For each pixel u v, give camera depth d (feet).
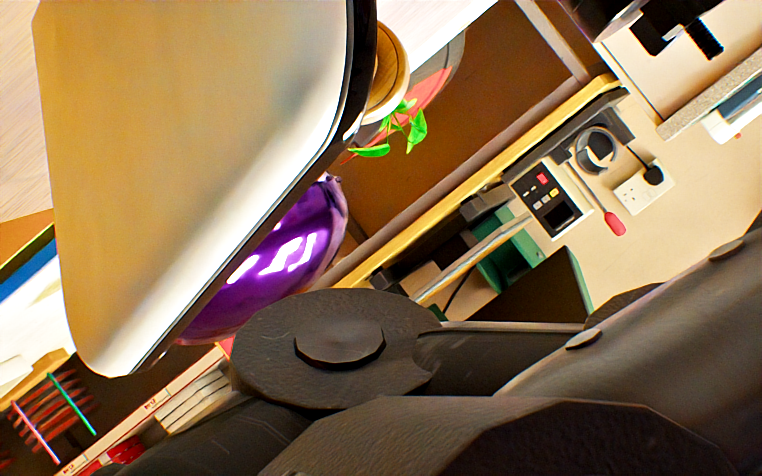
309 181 0.694
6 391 9.386
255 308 8.127
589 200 16.294
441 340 0.429
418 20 1.979
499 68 16.359
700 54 13.884
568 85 14.179
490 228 16.481
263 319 0.442
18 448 18.473
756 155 15.773
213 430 0.408
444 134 16.619
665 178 15.950
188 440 0.407
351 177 16.969
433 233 16.028
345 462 0.308
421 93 13.568
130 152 0.812
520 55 16.279
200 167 0.723
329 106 0.643
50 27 0.937
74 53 0.895
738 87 13.801
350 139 0.662
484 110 16.464
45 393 17.086
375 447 0.304
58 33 0.923
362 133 13.602
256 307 8.124
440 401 0.319
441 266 15.294
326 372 0.422
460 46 13.478
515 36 16.266
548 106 14.255
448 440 0.282
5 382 9.057
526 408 0.283
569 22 16.094
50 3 0.936
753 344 0.311
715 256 0.337
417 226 14.677
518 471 0.278
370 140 13.622
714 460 0.291
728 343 0.311
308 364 0.425
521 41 16.256
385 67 1.622
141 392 17.939
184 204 0.745
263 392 0.417
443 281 14.810
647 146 16.054
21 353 9.326
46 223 7.106
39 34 0.960
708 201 15.965
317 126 0.648
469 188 14.488
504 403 0.294
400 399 0.337
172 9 0.747
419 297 14.896
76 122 0.897
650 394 0.304
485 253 15.269
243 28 0.668
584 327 0.430
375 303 0.446
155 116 0.775
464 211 14.687
